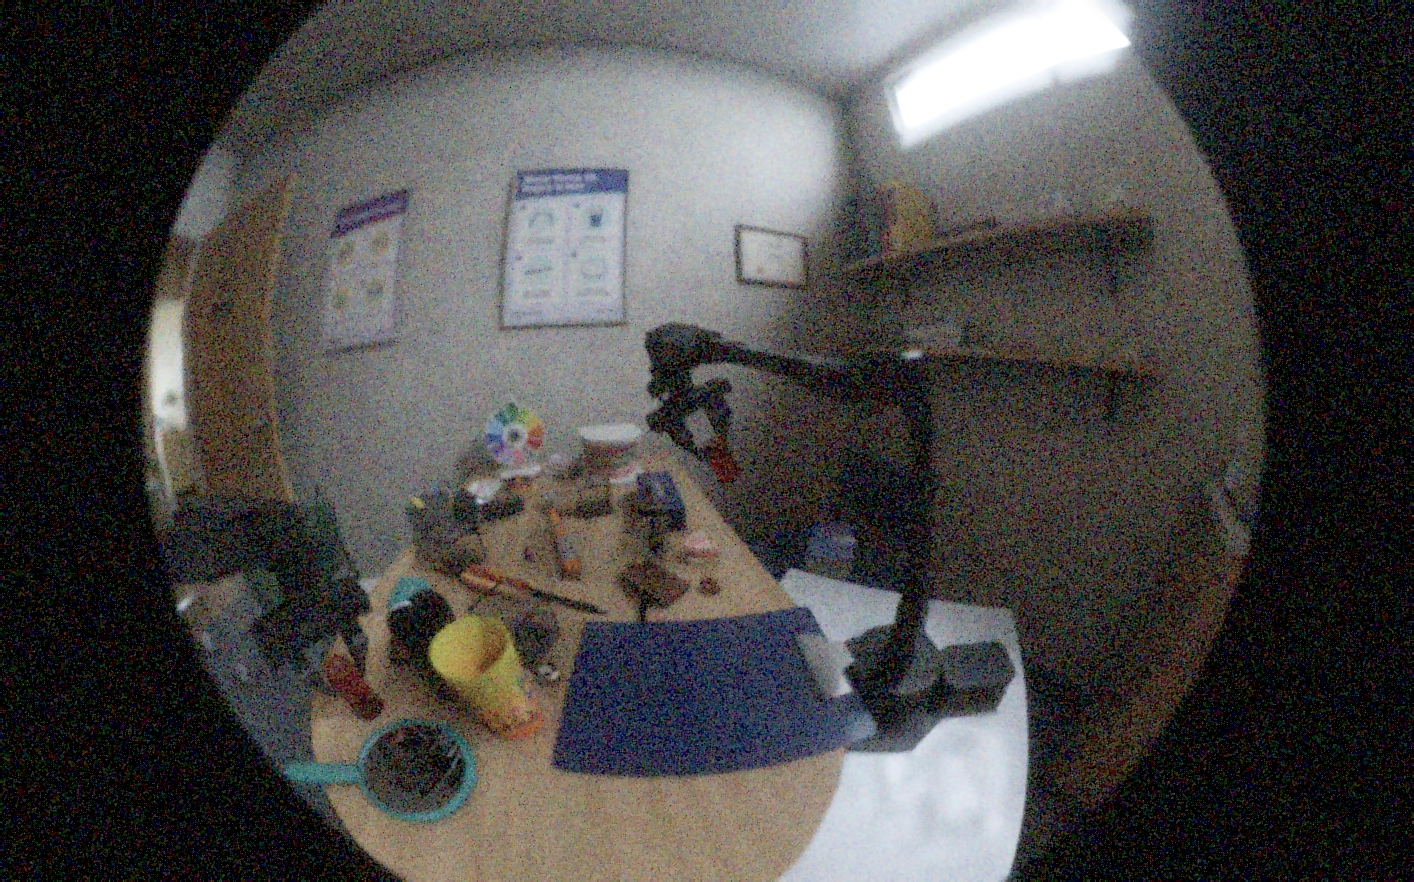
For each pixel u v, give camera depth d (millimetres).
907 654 235
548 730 202
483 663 221
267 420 496
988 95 511
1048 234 468
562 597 414
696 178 1092
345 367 765
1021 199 602
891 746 202
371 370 815
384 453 873
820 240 1300
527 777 139
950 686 233
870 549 1497
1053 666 450
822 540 851
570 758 173
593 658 314
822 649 311
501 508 650
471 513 561
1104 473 464
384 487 883
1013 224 532
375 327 794
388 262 768
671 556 560
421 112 642
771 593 450
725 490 1339
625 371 1140
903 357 235
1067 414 600
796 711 238
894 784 153
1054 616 528
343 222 635
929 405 243
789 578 591
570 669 293
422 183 750
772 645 341
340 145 501
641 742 205
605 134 947
